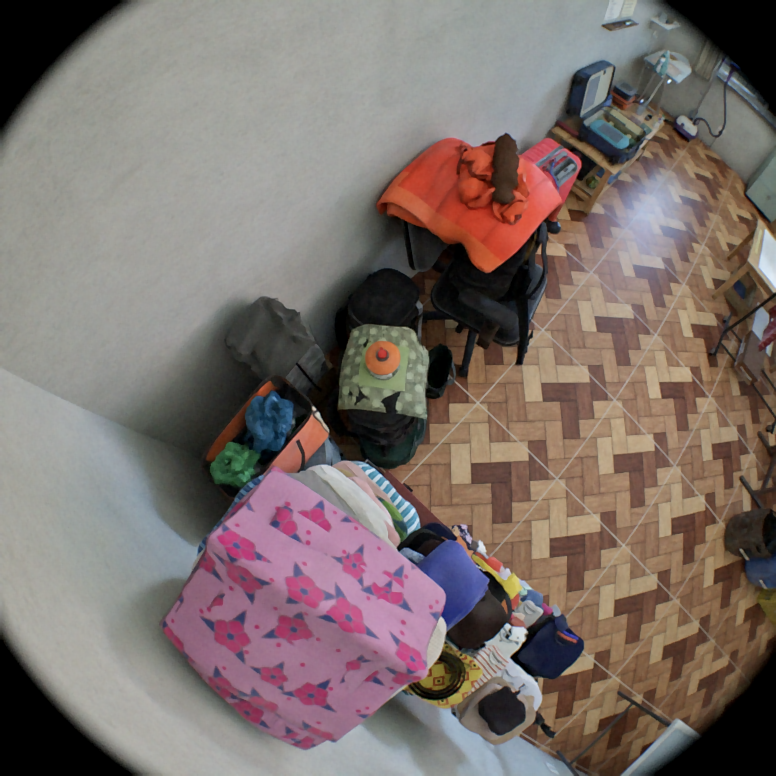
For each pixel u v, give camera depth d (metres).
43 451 0.672
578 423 2.185
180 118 0.680
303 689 0.508
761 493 1.894
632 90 2.243
